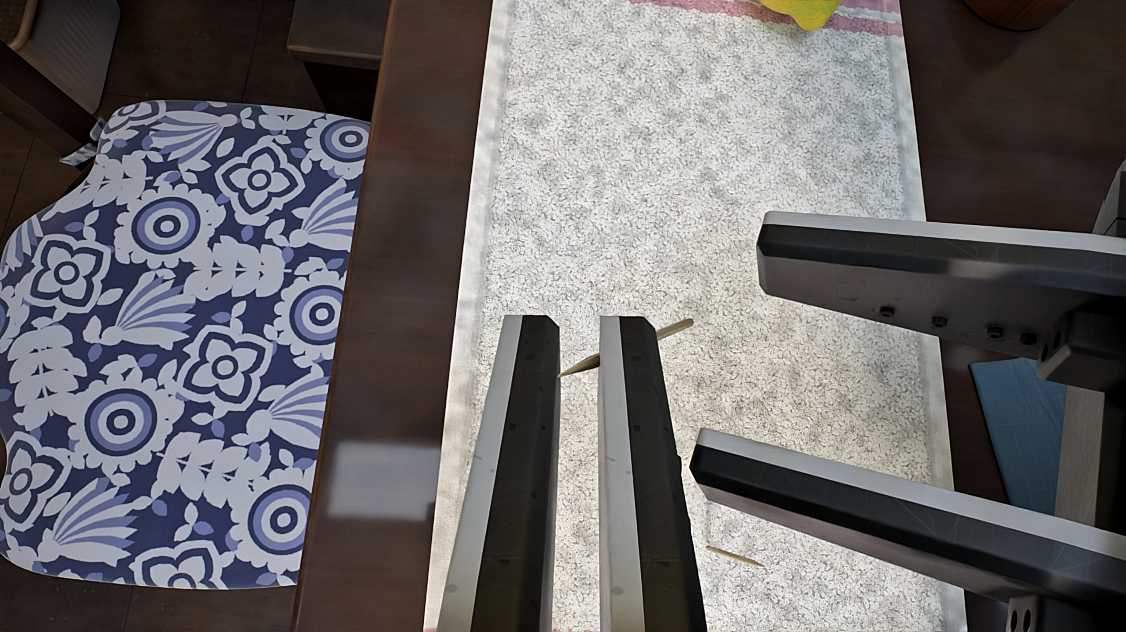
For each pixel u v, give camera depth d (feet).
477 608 0.188
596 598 0.915
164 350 1.613
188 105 1.828
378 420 0.955
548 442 0.257
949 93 1.251
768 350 1.048
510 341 0.311
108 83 3.441
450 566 0.199
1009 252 0.329
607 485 0.230
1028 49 1.307
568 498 0.947
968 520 0.282
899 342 1.081
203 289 1.663
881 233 0.362
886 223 0.364
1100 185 1.238
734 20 1.216
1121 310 0.316
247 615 2.863
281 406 1.618
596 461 0.966
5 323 1.598
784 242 0.385
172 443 1.558
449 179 1.071
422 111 1.098
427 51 1.130
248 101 3.514
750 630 0.930
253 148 1.782
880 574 0.975
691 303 1.053
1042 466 1.059
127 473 1.527
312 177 1.781
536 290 1.026
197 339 1.629
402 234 1.036
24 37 2.753
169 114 1.801
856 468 0.311
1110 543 0.261
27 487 1.498
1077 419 0.385
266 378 1.626
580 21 1.172
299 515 1.550
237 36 3.609
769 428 1.014
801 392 1.036
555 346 0.317
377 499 0.926
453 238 1.045
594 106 1.128
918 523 0.290
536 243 1.047
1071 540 0.265
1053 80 1.293
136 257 1.667
